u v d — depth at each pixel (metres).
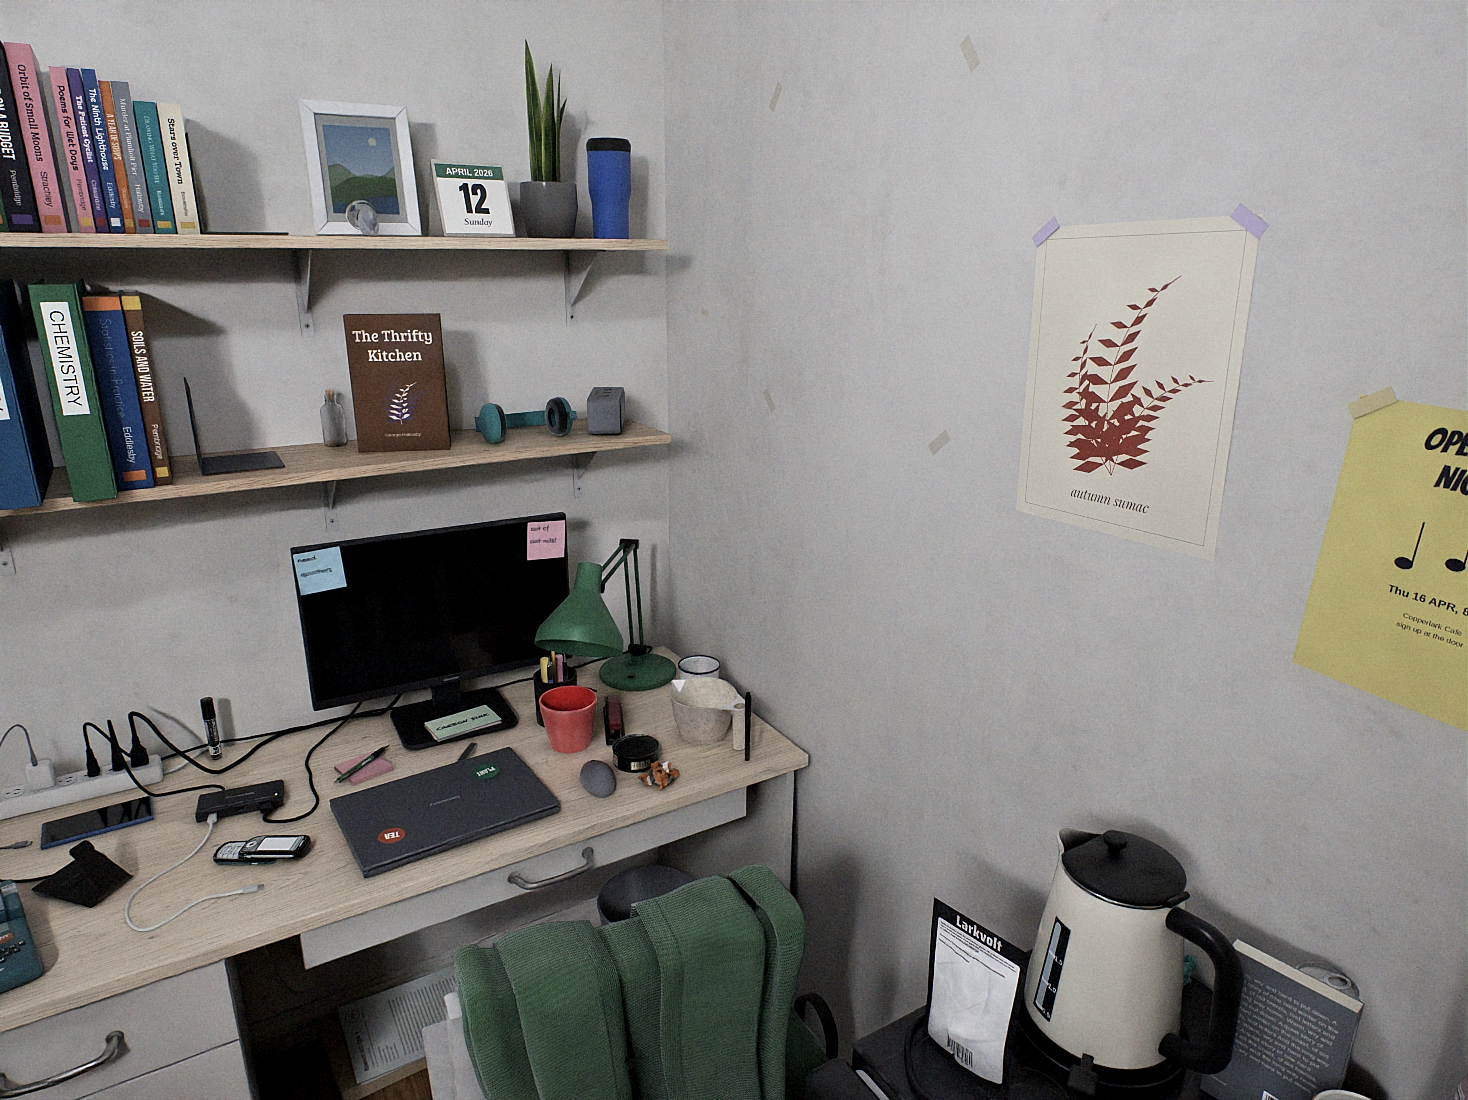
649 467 2.096
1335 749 0.948
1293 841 1.001
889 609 1.523
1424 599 0.857
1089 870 0.932
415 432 1.649
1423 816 0.888
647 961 1.029
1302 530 0.943
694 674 1.904
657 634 2.229
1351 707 0.928
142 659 1.668
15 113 1.230
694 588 2.103
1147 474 1.081
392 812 1.529
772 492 1.768
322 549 1.638
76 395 1.284
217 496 1.660
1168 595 1.083
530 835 1.506
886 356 1.435
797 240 1.582
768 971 1.083
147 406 1.374
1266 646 0.993
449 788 1.598
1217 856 1.081
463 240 1.530
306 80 1.562
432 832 1.478
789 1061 1.506
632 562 2.139
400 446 1.652
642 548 2.143
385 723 1.853
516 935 1.034
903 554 1.472
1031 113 1.143
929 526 1.411
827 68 1.450
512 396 1.889
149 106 1.303
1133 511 1.104
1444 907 0.884
